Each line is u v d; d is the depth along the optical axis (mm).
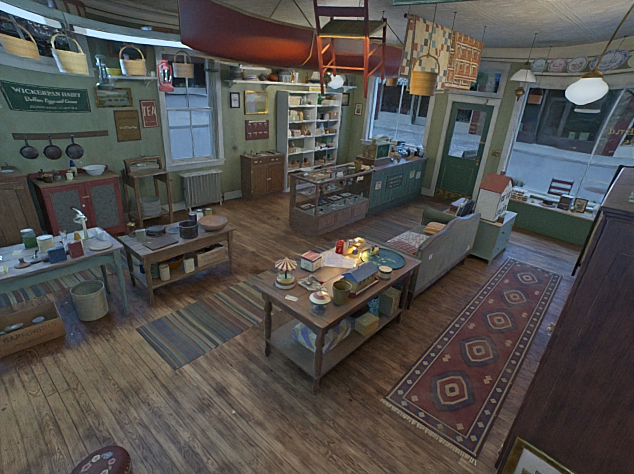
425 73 2490
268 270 4617
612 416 1584
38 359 3003
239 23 2659
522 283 4772
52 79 4463
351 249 3635
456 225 4201
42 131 4541
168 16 4827
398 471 2339
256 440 2478
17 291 3840
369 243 3805
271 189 7402
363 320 3296
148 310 3711
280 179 7505
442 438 2583
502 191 4895
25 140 4435
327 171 5721
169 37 3187
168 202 5577
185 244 3833
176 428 2511
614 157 15962
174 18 4899
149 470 2234
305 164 7967
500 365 3313
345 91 8573
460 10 3634
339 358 2985
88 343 3204
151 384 2848
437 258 4076
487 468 2395
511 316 4053
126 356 3100
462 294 4425
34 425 2497
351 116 9144
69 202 4640
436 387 3024
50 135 4593
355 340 3204
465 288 4562
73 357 3039
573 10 3586
